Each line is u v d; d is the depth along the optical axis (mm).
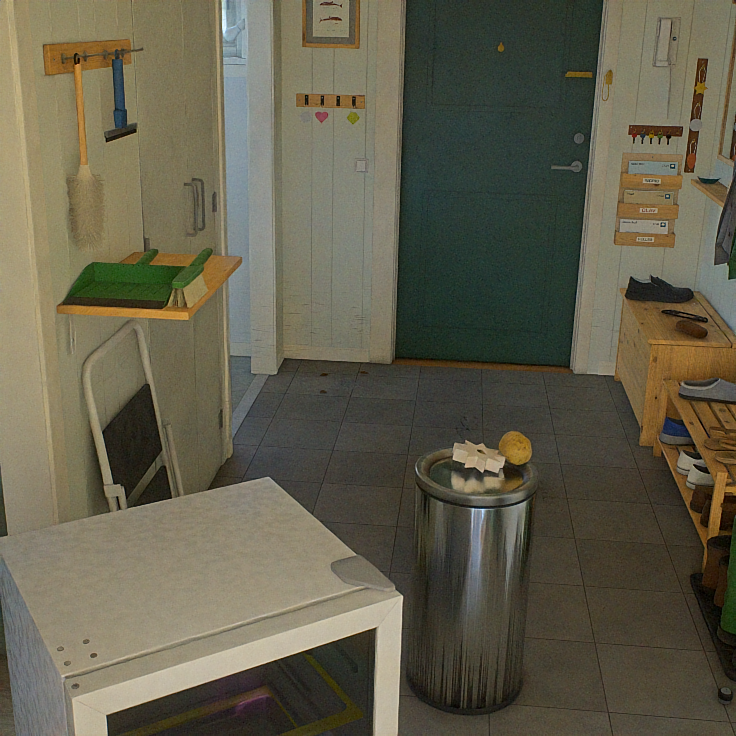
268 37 4355
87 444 2422
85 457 2414
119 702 1266
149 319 2857
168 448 3118
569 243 4836
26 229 2021
